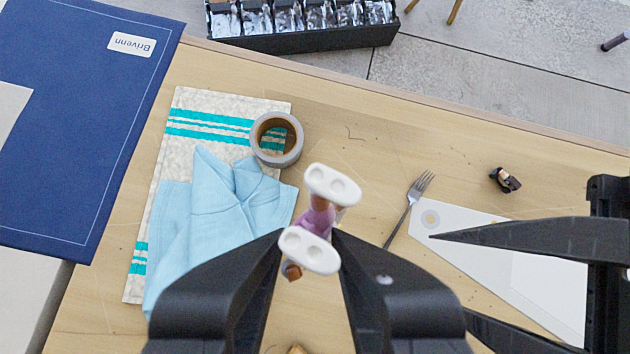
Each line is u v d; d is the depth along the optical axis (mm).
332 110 525
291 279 114
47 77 503
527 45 1529
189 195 470
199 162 464
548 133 544
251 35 1260
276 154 498
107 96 503
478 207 506
